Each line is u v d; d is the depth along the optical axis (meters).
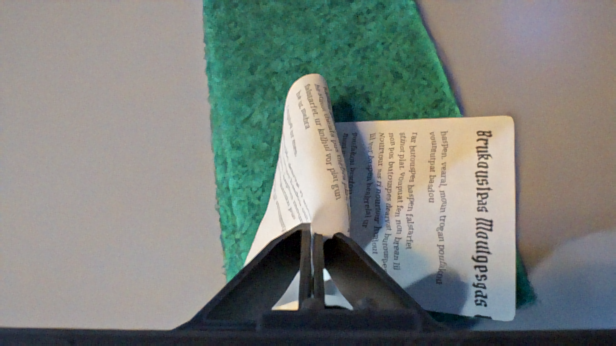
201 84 0.228
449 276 0.135
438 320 0.135
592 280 0.134
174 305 0.199
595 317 0.131
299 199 0.134
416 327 0.054
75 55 0.285
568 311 0.135
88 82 0.271
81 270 0.231
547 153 0.149
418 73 0.159
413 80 0.159
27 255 0.253
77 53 0.285
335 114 0.168
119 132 0.246
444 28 0.178
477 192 0.138
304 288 0.082
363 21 0.176
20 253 0.257
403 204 0.147
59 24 0.304
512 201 0.133
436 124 0.149
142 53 0.256
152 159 0.229
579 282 0.135
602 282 0.133
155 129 0.234
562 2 0.160
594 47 0.151
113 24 0.276
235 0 0.218
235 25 0.204
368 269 0.099
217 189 0.192
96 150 0.251
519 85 0.159
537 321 0.138
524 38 0.163
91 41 0.281
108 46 0.272
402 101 0.159
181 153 0.222
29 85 0.300
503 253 0.130
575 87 0.151
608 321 0.130
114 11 0.279
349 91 0.170
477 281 0.131
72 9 0.302
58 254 0.242
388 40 0.168
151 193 0.223
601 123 0.144
